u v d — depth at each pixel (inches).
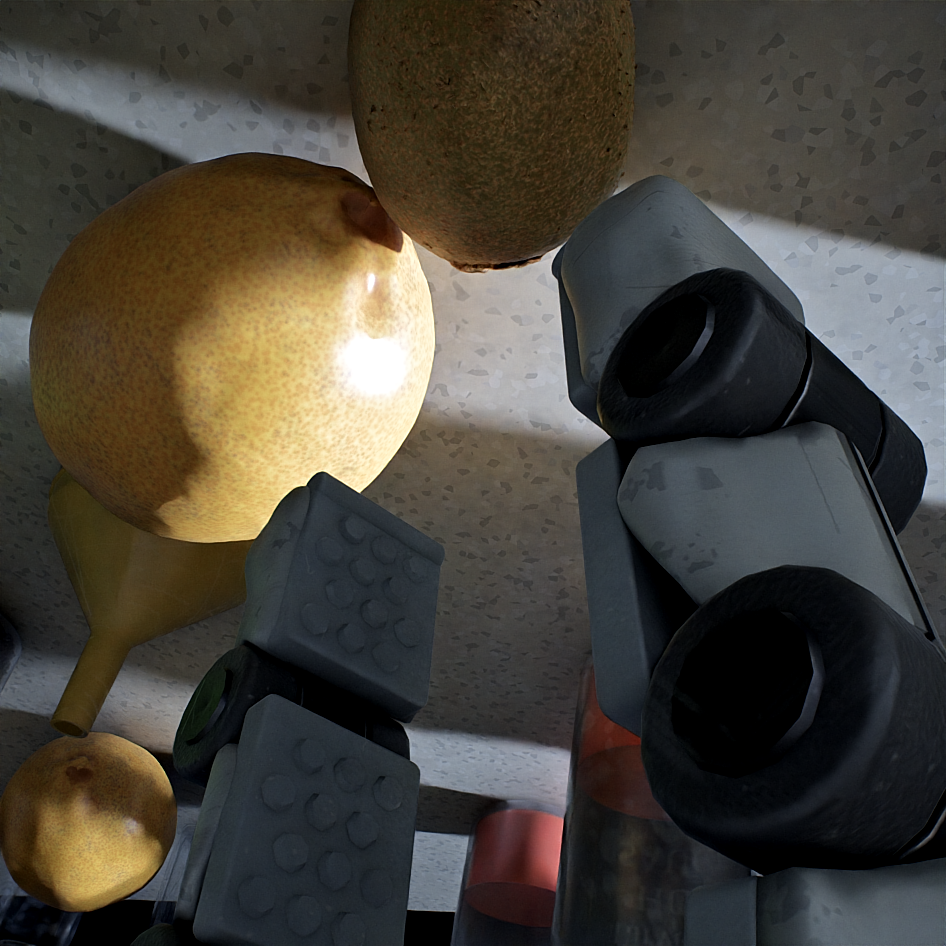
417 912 133.57
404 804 3.42
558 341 9.21
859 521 2.03
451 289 8.97
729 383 2.19
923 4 6.53
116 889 16.44
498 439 10.34
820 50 6.86
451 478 10.93
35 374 7.52
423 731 15.63
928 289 8.13
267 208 6.69
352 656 3.62
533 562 11.83
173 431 6.89
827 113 7.18
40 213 9.12
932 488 9.80
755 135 7.40
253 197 6.74
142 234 6.79
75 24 7.66
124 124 8.26
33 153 8.63
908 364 8.73
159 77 7.88
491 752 15.78
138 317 6.65
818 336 8.67
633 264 2.82
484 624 13.02
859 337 8.60
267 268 6.57
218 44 7.58
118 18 7.56
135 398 6.82
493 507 11.18
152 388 6.75
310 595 3.64
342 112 7.83
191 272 6.57
